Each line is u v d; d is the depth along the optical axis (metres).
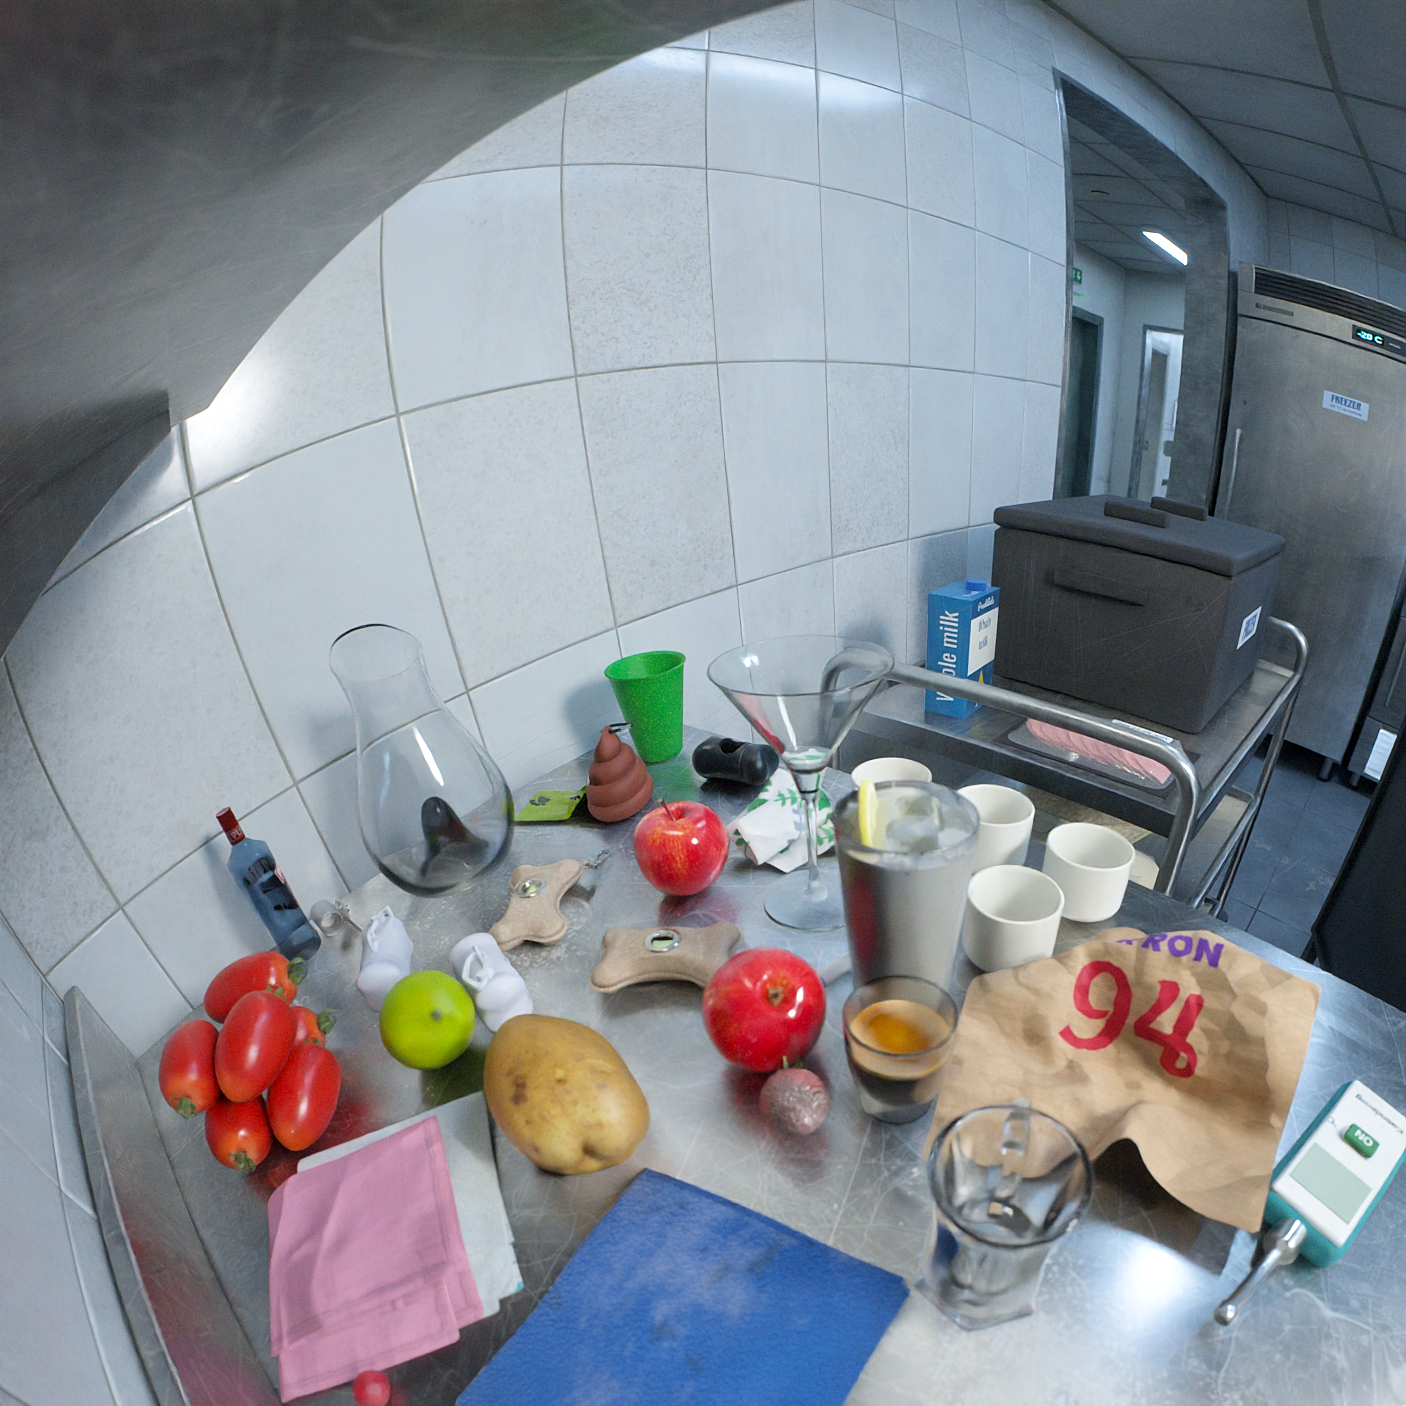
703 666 0.864
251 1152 0.387
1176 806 0.791
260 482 0.347
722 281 0.516
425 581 0.530
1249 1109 0.405
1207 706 0.903
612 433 0.574
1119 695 0.953
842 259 0.584
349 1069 0.462
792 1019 0.402
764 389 0.665
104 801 0.383
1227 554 0.726
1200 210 1.035
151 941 0.476
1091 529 0.802
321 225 0.063
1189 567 0.767
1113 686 0.949
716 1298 0.347
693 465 0.672
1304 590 1.993
